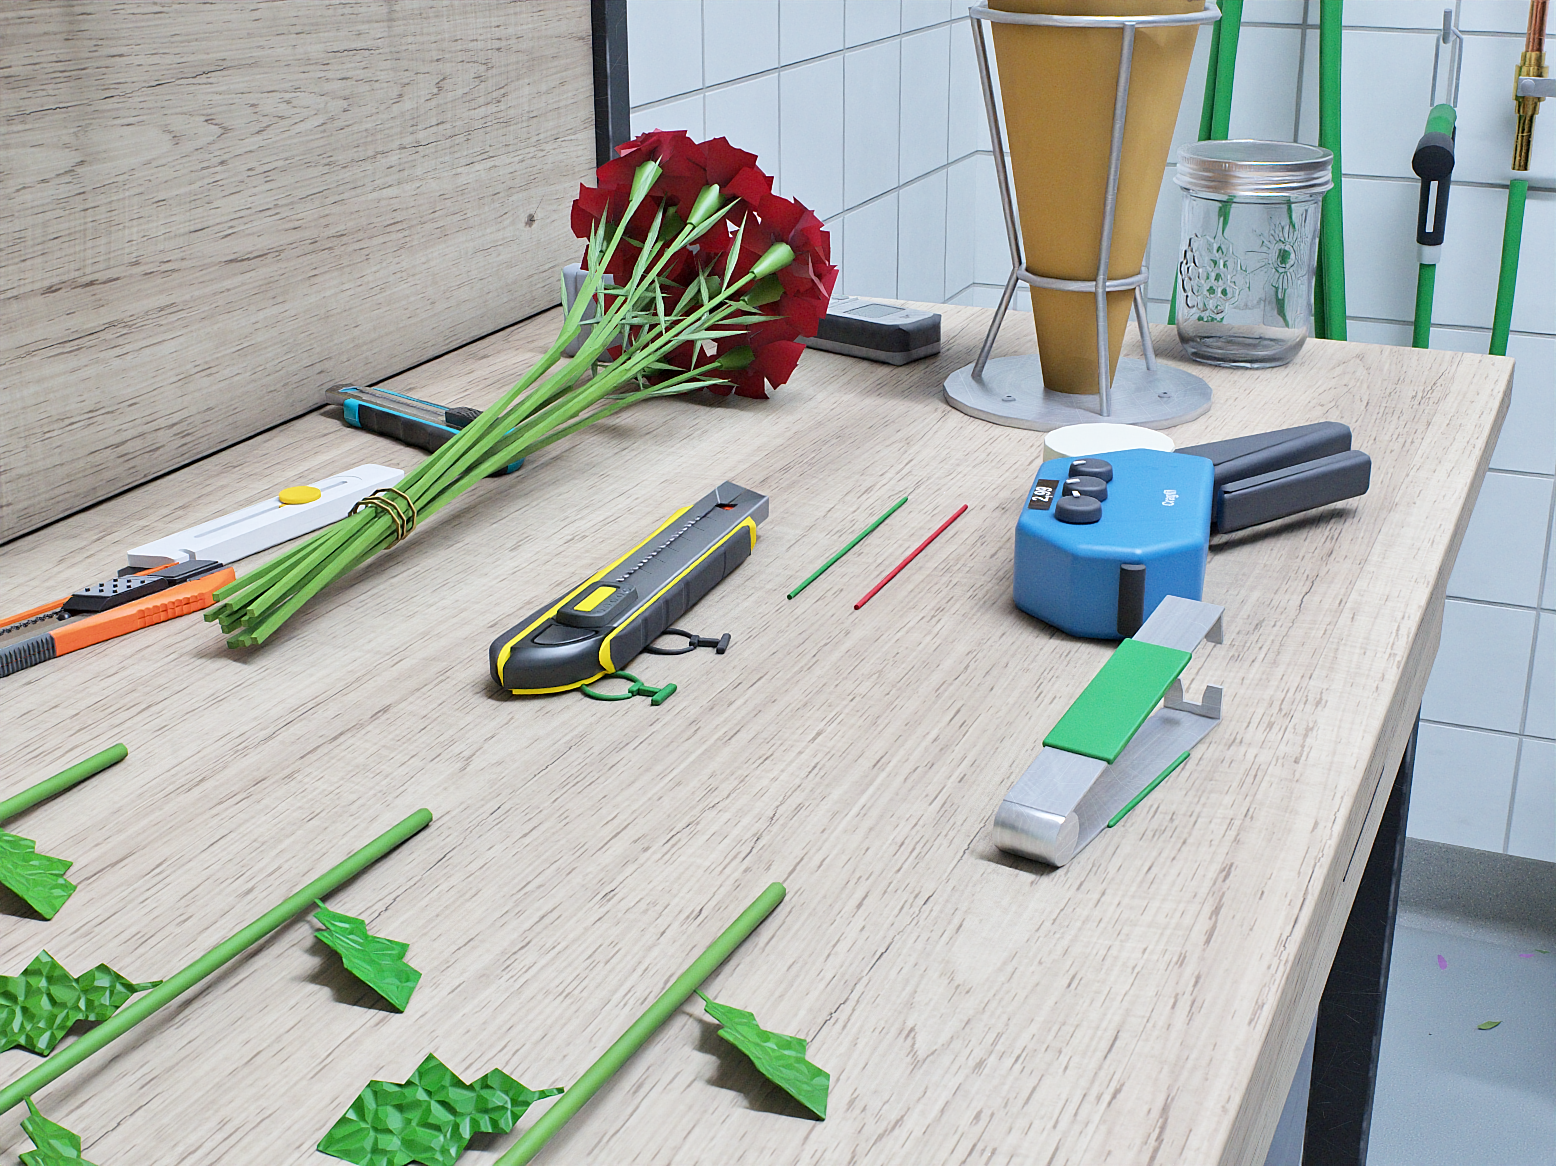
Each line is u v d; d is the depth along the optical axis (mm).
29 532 932
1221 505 884
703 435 1071
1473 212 2076
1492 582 2193
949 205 2204
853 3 1874
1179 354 1225
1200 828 656
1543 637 2191
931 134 2120
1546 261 2063
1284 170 1137
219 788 686
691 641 798
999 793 680
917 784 687
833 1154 497
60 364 928
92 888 622
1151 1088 522
